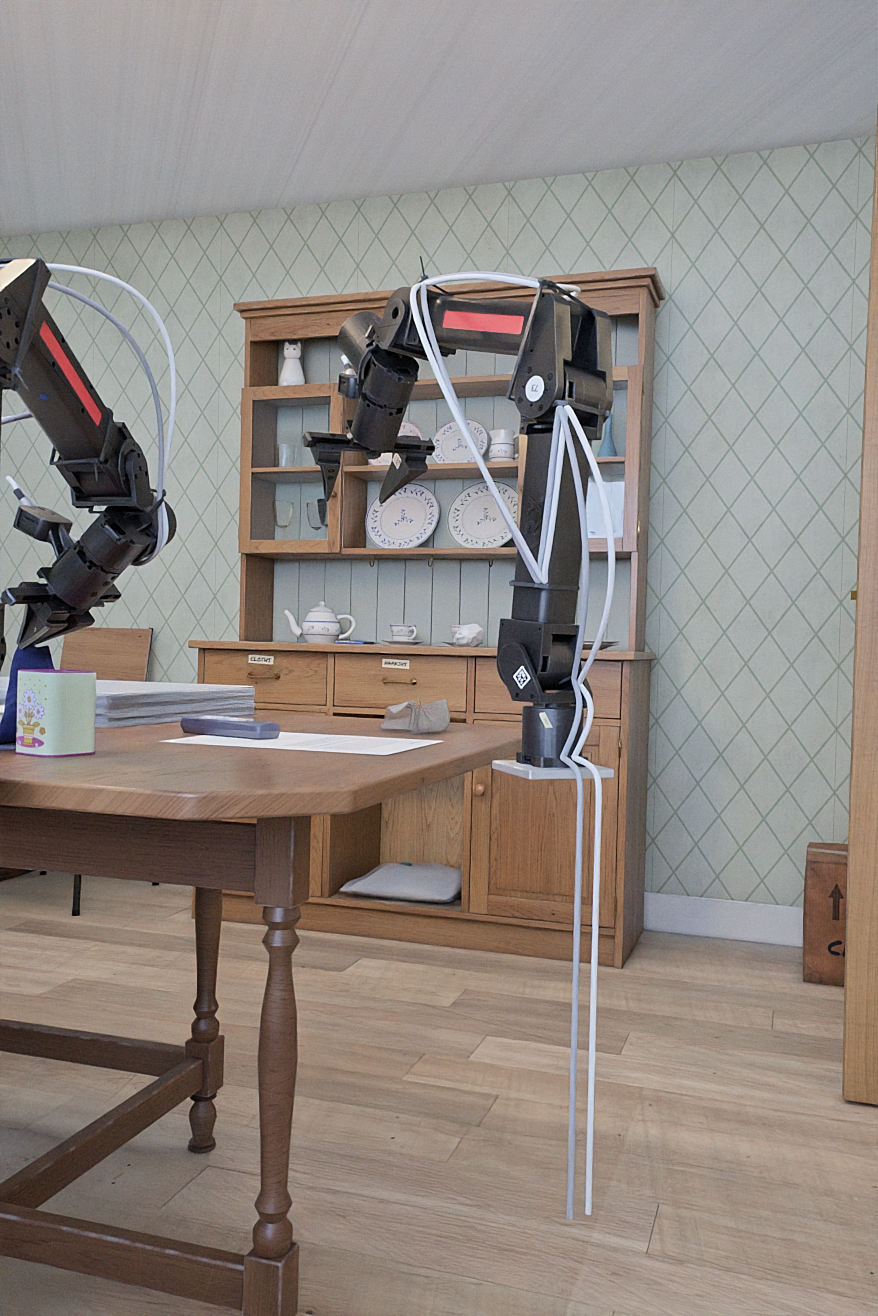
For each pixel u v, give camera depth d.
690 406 3.359
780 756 3.285
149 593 3.980
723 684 3.336
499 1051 2.353
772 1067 2.311
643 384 3.158
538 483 1.058
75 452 1.084
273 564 3.780
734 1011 2.663
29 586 1.155
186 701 1.674
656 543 3.396
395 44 2.762
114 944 3.104
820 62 2.807
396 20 2.659
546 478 1.050
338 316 3.477
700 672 3.357
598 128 3.168
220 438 3.880
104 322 4.027
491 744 1.405
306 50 2.802
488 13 2.621
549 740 1.048
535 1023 2.533
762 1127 2.018
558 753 1.048
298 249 3.775
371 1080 2.179
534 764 1.055
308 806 0.927
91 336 4.045
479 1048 2.367
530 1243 1.605
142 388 3.979
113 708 1.508
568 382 1.031
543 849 3.056
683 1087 2.190
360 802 0.964
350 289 3.715
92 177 3.601
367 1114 2.022
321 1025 2.484
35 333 0.961
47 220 3.981
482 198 3.564
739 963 3.077
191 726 1.429
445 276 1.142
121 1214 1.659
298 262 3.775
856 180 3.205
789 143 3.240
